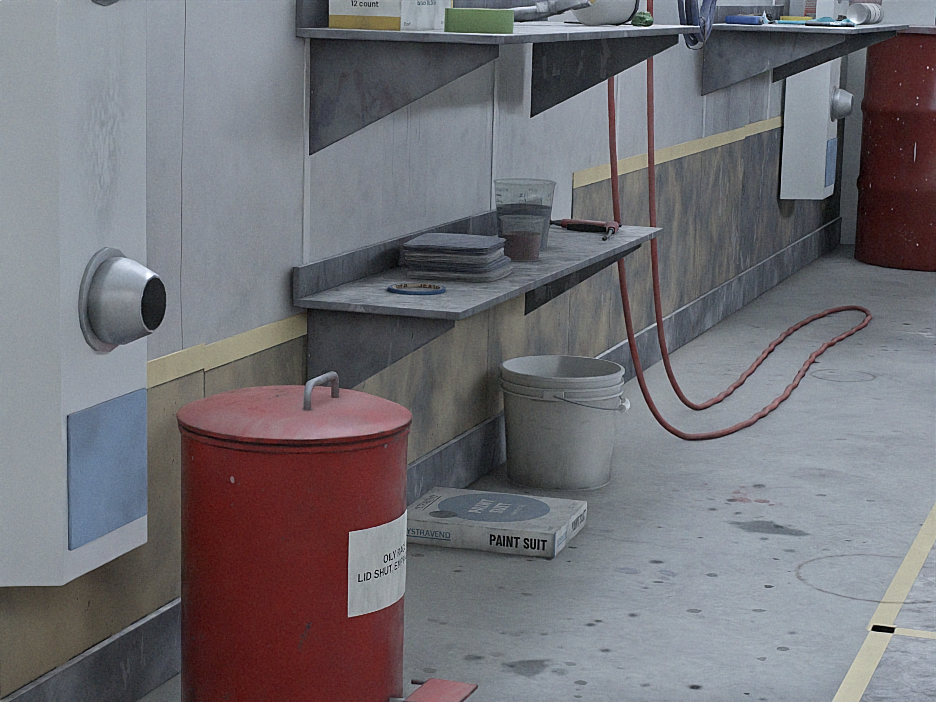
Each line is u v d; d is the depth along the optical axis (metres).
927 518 3.933
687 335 5.805
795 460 4.397
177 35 2.812
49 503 2.326
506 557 3.597
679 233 5.654
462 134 3.933
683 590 3.426
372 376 3.586
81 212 2.315
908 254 7.459
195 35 2.862
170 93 2.806
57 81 2.244
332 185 3.360
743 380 5.223
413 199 3.715
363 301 3.194
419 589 3.394
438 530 3.651
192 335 2.929
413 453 3.812
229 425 2.586
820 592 3.434
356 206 3.464
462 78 3.907
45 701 2.597
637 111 5.141
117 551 2.461
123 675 2.788
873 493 4.124
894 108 7.413
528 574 3.496
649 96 4.672
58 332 2.293
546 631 3.190
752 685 2.966
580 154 4.697
